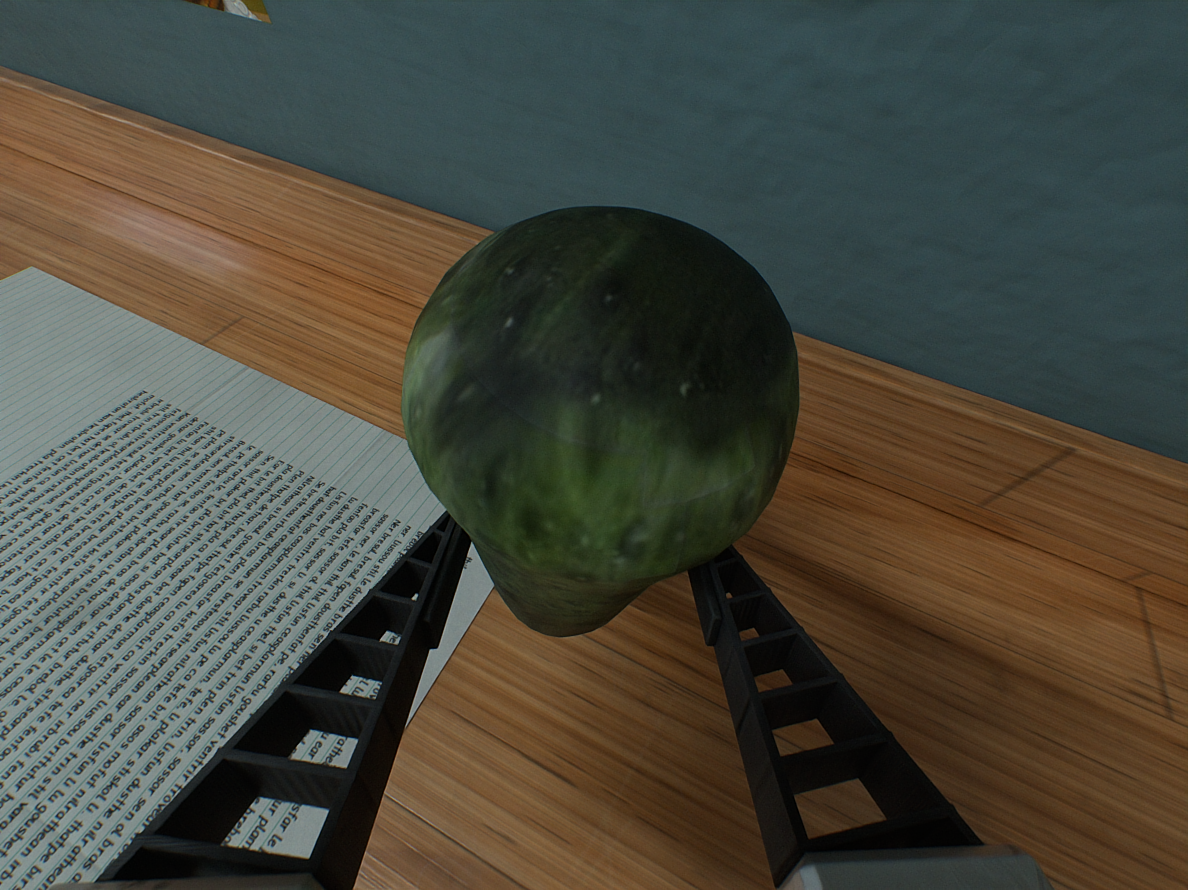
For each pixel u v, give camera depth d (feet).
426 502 0.744
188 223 1.158
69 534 0.677
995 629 0.685
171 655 0.593
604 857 0.508
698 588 0.316
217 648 0.602
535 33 0.567
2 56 1.089
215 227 1.142
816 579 0.713
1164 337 0.522
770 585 0.703
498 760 0.553
